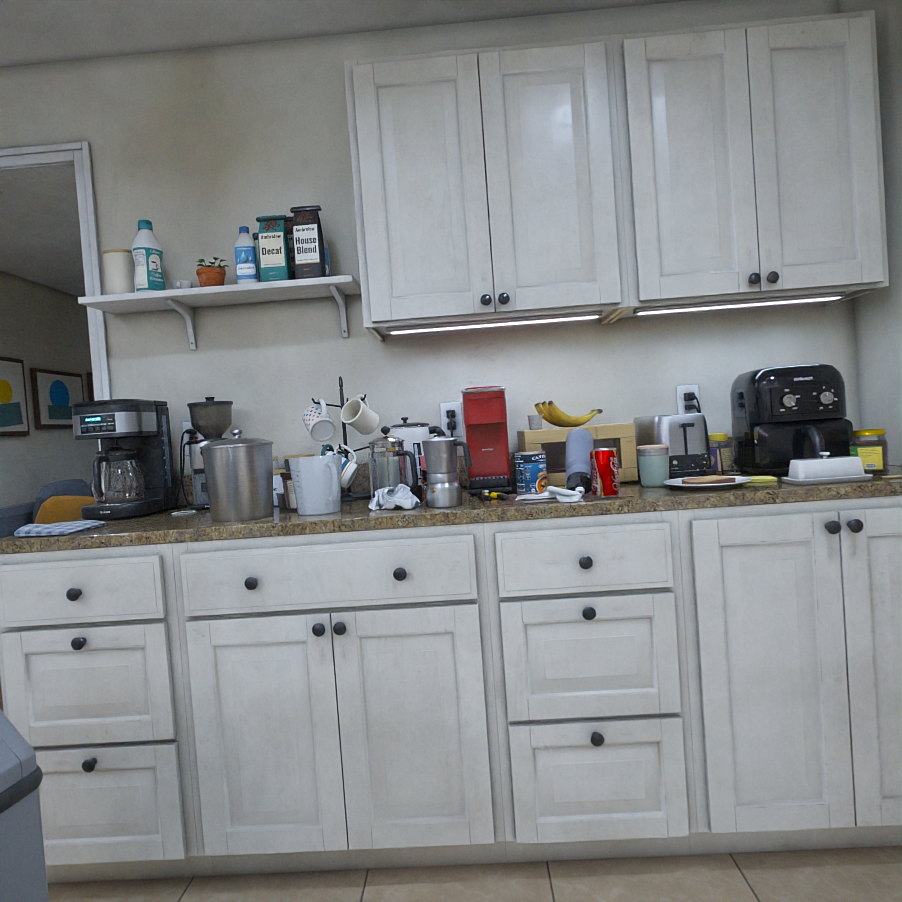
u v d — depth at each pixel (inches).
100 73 87.52
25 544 63.74
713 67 71.89
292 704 62.56
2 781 38.36
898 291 75.77
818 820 60.90
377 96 73.44
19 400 185.40
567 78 72.55
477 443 78.67
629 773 61.49
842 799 60.74
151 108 87.40
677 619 61.61
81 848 63.79
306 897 63.10
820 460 63.15
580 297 73.08
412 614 61.79
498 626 62.29
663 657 60.98
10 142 88.29
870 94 71.17
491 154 72.96
